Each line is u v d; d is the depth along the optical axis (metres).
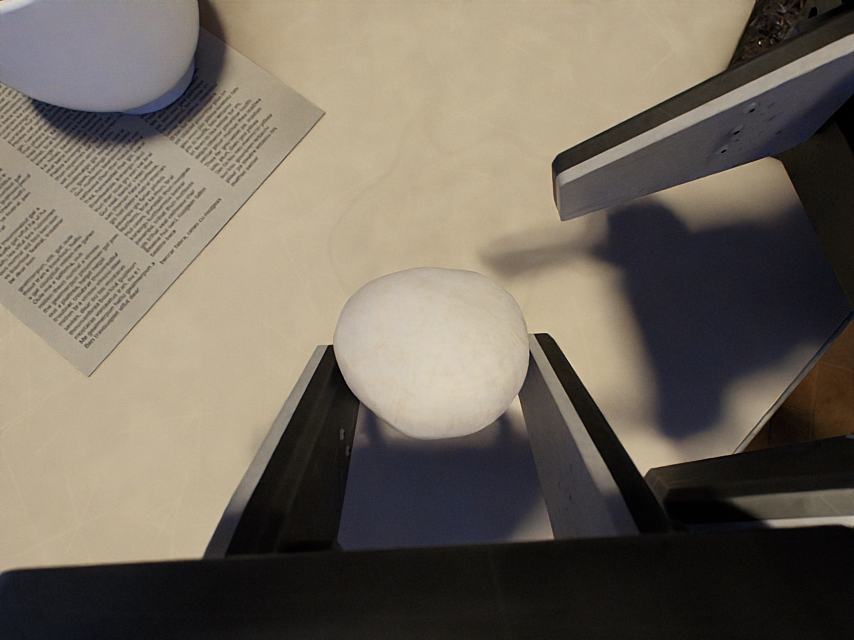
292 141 0.172
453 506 0.147
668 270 0.162
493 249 0.164
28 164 0.171
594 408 0.067
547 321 0.159
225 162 0.171
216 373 0.156
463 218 0.166
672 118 0.071
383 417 0.073
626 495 0.051
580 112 0.175
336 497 0.076
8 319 0.160
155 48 0.139
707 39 0.181
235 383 0.155
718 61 0.179
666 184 0.091
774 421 0.910
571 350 0.157
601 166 0.076
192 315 0.160
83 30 0.120
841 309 0.159
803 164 0.090
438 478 0.149
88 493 0.148
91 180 0.170
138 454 0.151
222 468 0.149
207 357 0.157
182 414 0.153
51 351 0.157
